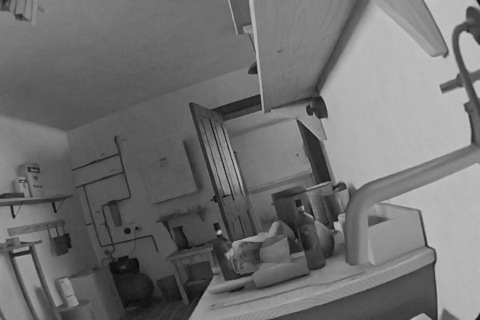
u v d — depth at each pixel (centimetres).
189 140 391.5
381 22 49.3
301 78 99.0
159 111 397.4
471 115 24.3
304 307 54.1
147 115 398.7
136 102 394.3
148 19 222.5
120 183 397.4
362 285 53.2
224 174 327.2
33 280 259.2
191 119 392.7
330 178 369.9
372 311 54.5
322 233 72.2
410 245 56.1
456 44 16.1
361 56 64.6
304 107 129.7
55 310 230.0
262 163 867.3
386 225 56.8
